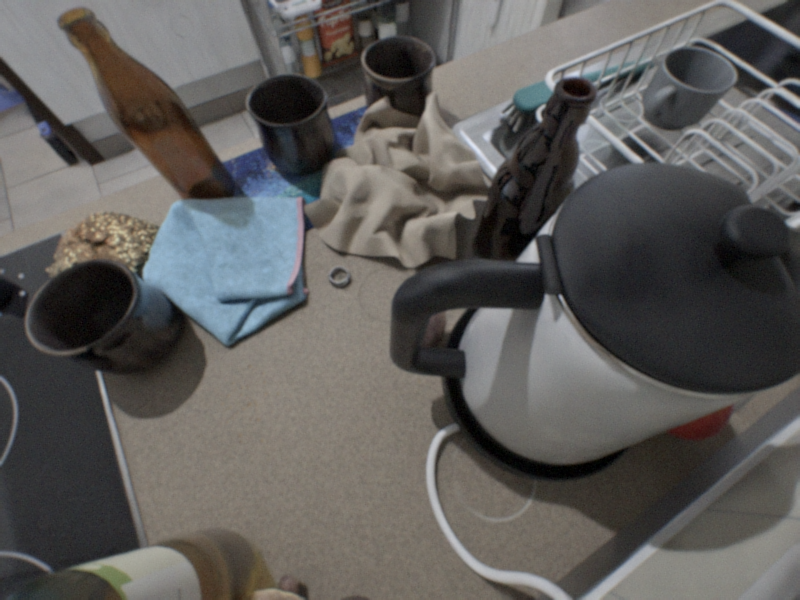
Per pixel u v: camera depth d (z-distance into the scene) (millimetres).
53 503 314
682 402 159
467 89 543
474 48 1462
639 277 158
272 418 348
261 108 430
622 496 323
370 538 309
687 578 232
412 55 469
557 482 327
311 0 1319
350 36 1712
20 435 336
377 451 337
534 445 269
